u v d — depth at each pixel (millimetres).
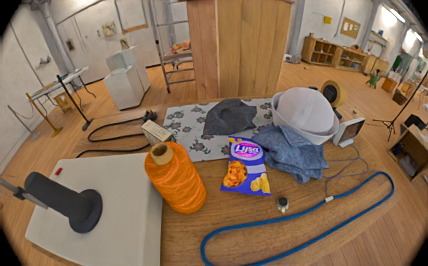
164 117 499
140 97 2049
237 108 444
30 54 1483
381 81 3286
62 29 1967
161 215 256
